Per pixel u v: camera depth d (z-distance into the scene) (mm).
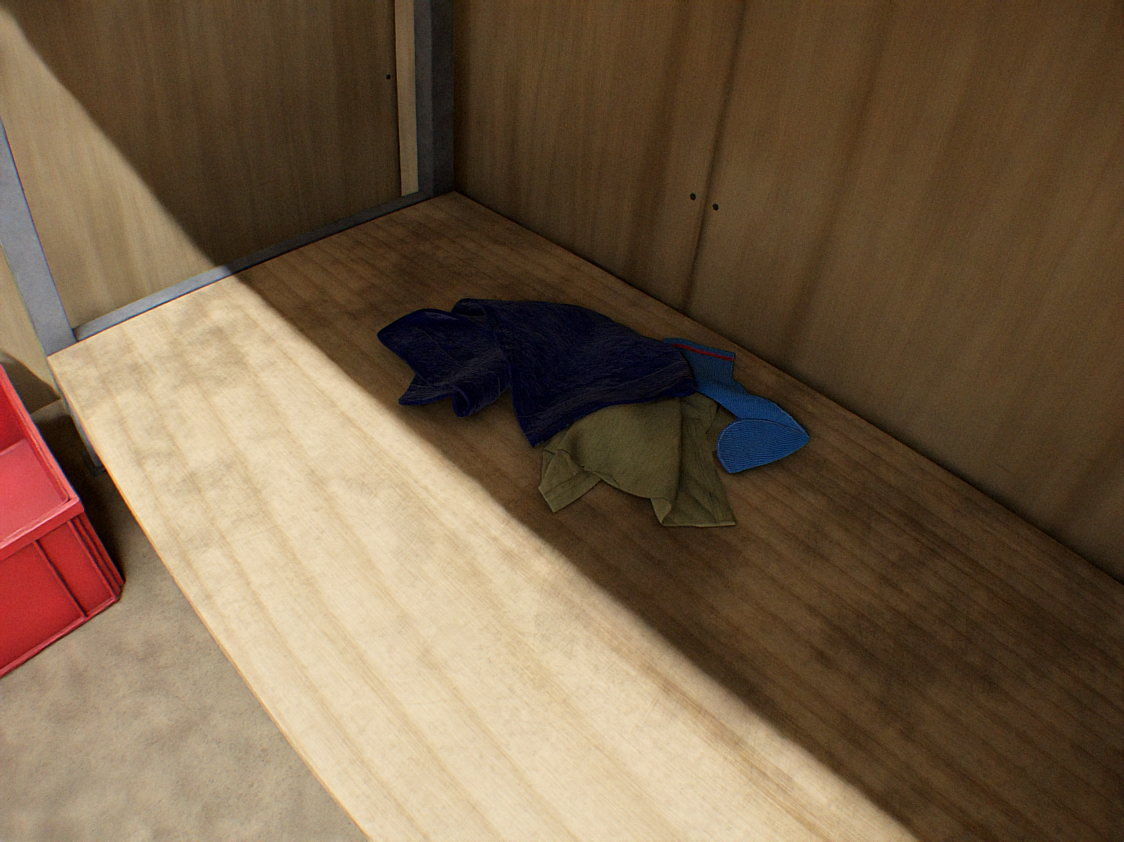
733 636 547
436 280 893
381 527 605
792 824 436
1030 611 569
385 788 443
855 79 621
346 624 534
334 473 647
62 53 731
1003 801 442
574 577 581
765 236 777
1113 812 428
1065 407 607
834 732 487
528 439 684
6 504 807
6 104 713
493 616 549
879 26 580
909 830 430
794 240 753
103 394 703
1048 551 621
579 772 461
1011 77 518
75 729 617
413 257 932
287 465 650
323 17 965
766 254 787
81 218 862
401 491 637
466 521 617
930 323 679
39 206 809
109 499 837
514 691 503
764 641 544
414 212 1026
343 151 1121
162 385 719
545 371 745
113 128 832
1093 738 475
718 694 509
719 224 815
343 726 473
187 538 579
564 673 517
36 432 695
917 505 659
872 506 656
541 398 731
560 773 460
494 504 633
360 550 586
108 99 806
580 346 789
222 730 640
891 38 577
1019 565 608
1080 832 419
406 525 609
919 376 714
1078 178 514
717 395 735
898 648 541
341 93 1059
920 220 640
